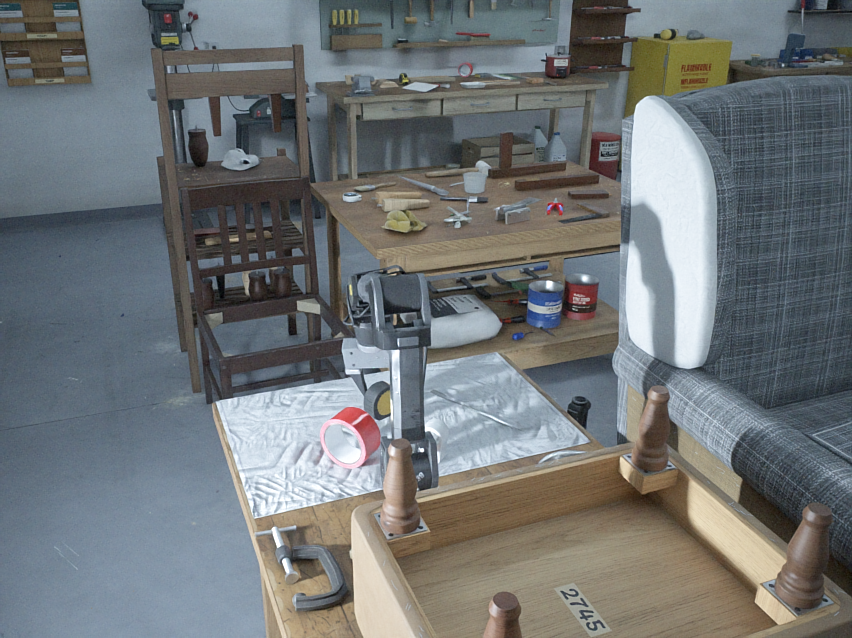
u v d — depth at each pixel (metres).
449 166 6.187
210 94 3.093
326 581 1.274
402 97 5.414
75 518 2.756
